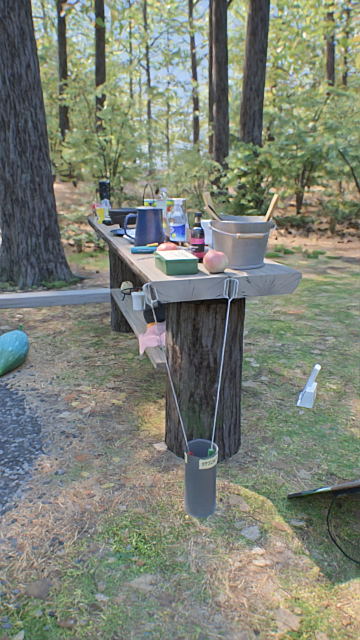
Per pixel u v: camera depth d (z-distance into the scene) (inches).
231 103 627.30
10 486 70.51
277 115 623.89
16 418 89.58
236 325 71.84
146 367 112.70
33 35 169.96
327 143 308.16
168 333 75.50
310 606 51.78
